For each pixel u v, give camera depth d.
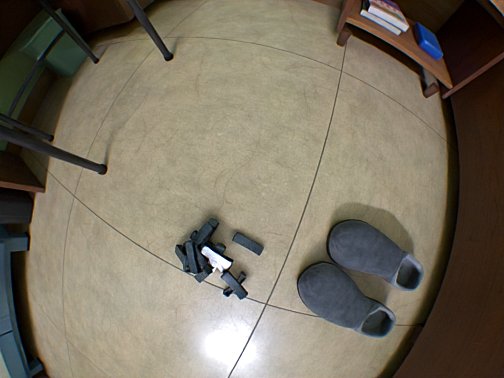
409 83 0.368
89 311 0.278
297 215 0.317
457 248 0.240
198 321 0.289
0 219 0.167
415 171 0.331
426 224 0.315
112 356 0.260
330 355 0.278
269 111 0.341
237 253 0.308
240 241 0.300
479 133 0.211
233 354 0.280
